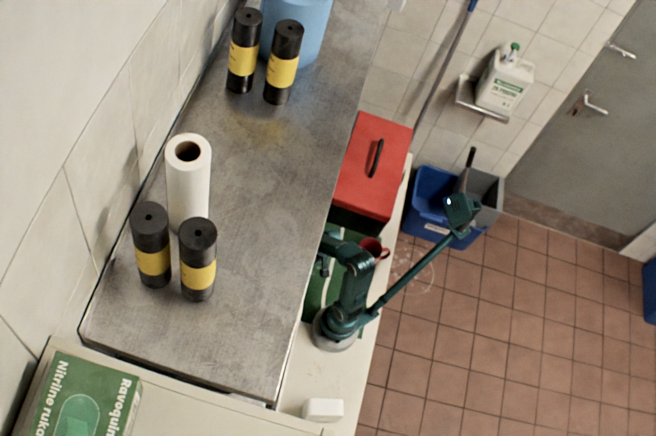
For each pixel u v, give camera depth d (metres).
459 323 2.992
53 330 0.825
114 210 0.979
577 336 3.097
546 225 3.412
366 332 1.891
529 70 2.390
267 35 1.309
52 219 0.716
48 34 0.547
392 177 2.021
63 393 0.708
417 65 2.655
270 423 0.817
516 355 2.961
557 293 3.213
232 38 1.181
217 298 1.055
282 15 1.238
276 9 1.233
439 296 3.047
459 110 2.825
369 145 2.072
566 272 3.302
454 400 2.770
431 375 2.813
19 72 0.516
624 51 2.263
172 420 0.788
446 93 2.753
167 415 0.790
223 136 1.239
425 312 2.983
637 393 2.987
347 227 2.057
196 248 0.867
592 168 2.916
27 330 0.721
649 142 2.652
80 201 0.802
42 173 0.645
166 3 0.890
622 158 2.795
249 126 1.266
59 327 0.849
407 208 3.116
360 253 1.506
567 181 3.049
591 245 3.448
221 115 1.266
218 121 1.256
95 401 0.714
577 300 3.219
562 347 3.042
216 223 1.132
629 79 2.384
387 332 2.883
